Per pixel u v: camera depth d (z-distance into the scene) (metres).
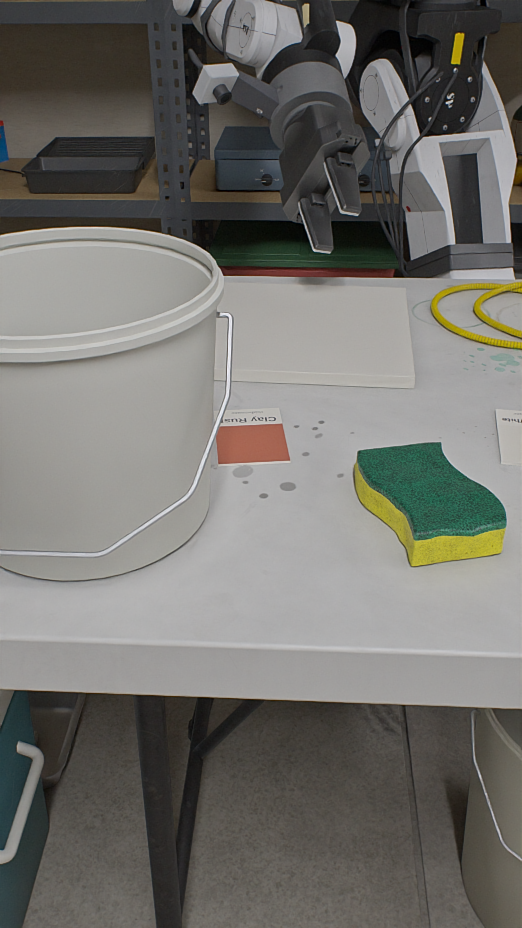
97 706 1.395
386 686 0.488
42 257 0.584
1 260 0.571
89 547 0.507
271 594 0.514
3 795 0.982
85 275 0.596
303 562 0.540
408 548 0.539
